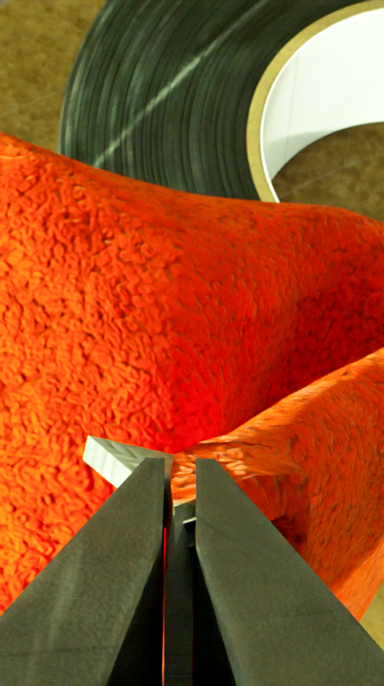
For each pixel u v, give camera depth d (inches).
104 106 11.30
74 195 6.29
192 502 4.59
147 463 4.83
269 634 3.88
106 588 4.08
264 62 11.45
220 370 6.32
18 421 5.93
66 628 3.88
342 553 6.05
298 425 5.42
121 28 11.50
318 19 11.58
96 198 6.33
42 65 13.29
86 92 11.33
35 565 5.78
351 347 7.47
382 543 6.62
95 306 6.08
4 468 5.88
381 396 6.10
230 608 3.99
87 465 5.89
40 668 3.71
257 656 3.78
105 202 6.35
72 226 6.21
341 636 3.88
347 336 7.45
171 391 6.06
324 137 13.16
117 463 4.95
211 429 6.17
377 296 7.45
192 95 11.35
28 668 3.70
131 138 11.22
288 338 7.17
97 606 3.99
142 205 6.46
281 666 3.74
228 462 4.93
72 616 3.94
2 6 13.46
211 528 4.42
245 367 6.61
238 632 3.88
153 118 11.29
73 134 11.22
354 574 6.46
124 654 3.88
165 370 6.07
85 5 13.48
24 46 13.34
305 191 13.00
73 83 11.35
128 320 6.09
